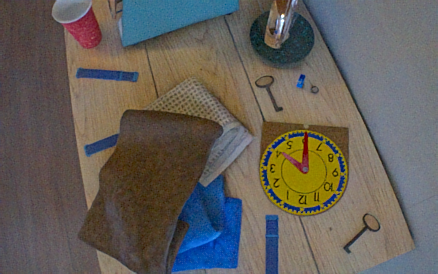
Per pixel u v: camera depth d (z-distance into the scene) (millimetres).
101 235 579
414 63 443
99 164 635
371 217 571
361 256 549
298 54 666
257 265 557
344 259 550
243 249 568
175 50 713
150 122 604
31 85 1609
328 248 559
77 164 1449
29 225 1363
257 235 575
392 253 546
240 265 559
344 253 554
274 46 592
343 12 601
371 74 575
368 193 587
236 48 716
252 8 740
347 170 599
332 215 578
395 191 603
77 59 723
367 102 621
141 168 583
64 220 1365
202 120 603
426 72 423
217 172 596
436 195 472
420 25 404
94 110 676
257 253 564
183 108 643
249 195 600
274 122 640
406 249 547
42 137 1505
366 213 569
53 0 1802
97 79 701
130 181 572
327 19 678
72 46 737
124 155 614
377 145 629
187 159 583
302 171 599
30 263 1304
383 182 591
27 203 1398
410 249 546
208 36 721
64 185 1419
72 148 1477
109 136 650
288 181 599
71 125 1517
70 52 731
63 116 1536
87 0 665
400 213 569
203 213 554
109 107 676
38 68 1642
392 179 603
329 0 640
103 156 641
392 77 511
